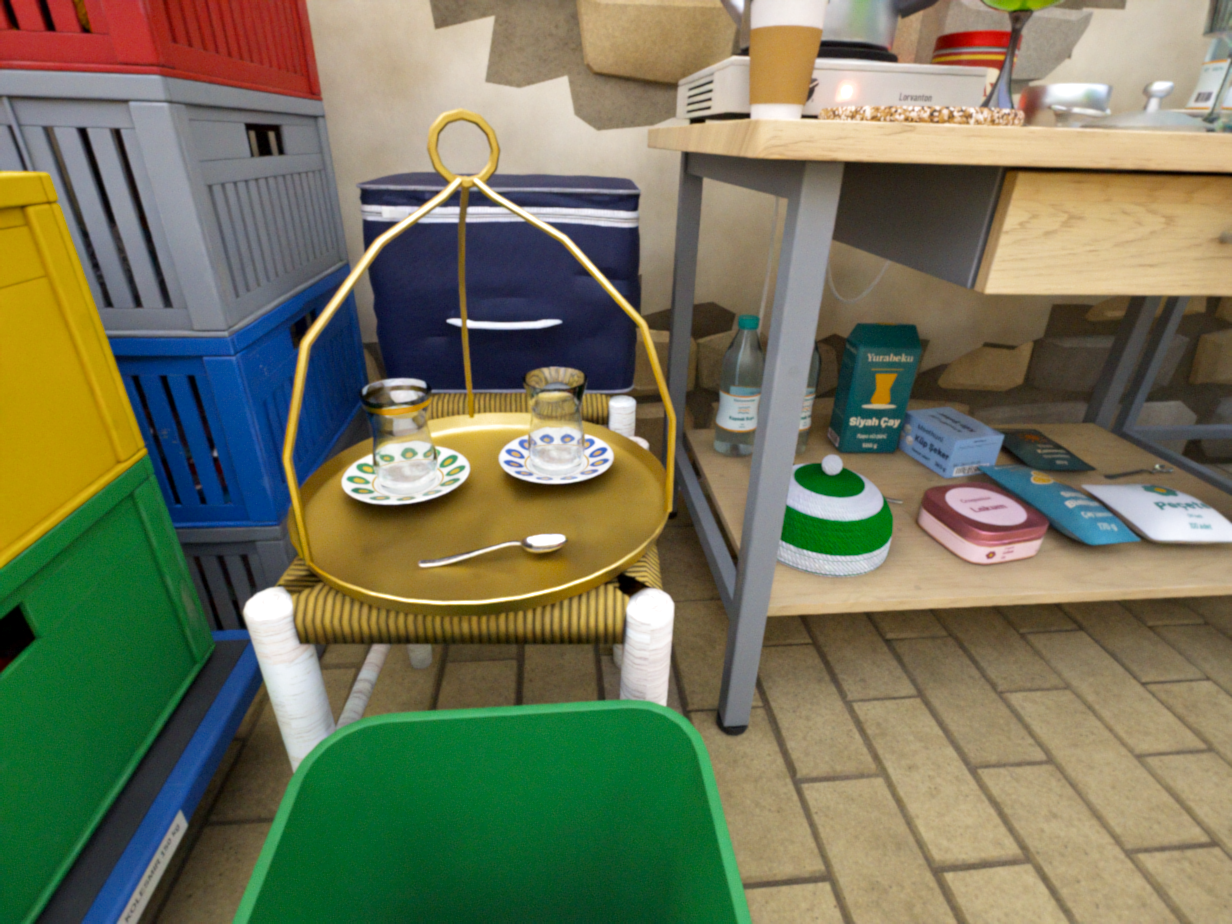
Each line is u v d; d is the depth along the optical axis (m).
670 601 0.441
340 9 0.861
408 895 0.452
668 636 0.441
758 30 0.534
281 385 0.715
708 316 1.118
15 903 0.387
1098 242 0.497
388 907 0.443
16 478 0.394
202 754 0.519
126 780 0.480
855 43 0.647
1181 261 0.511
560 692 0.768
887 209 0.647
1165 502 0.779
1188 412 1.304
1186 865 0.601
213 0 0.580
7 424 0.388
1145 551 0.764
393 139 0.937
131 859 0.442
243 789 0.644
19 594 0.394
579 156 0.974
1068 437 1.065
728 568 0.736
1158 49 0.978
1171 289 0.521
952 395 1.247
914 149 0.423
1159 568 0.734
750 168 0.590
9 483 0.388
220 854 0.586
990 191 0.495
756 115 0.567
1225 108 0.852
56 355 0.427
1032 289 0.509
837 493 0.701
